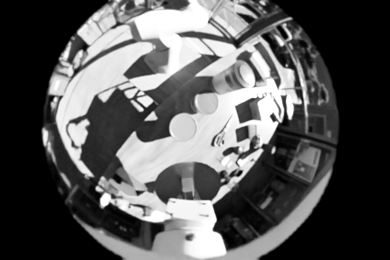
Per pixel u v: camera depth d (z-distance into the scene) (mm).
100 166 1004
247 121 532
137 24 97
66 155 587
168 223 77
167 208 101
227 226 1128
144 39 153
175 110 409
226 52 1312
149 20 101
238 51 450
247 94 506
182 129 334
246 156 581
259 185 2378
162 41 196
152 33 142
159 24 122
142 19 91
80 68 560
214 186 231
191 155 461
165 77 480
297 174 853
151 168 416
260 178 2258
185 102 415
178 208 105
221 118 475
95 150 958
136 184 361
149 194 432
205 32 1145
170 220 79
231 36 1223
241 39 1142
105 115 973
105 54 753
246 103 512
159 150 415
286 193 1731
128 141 370
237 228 923
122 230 519
